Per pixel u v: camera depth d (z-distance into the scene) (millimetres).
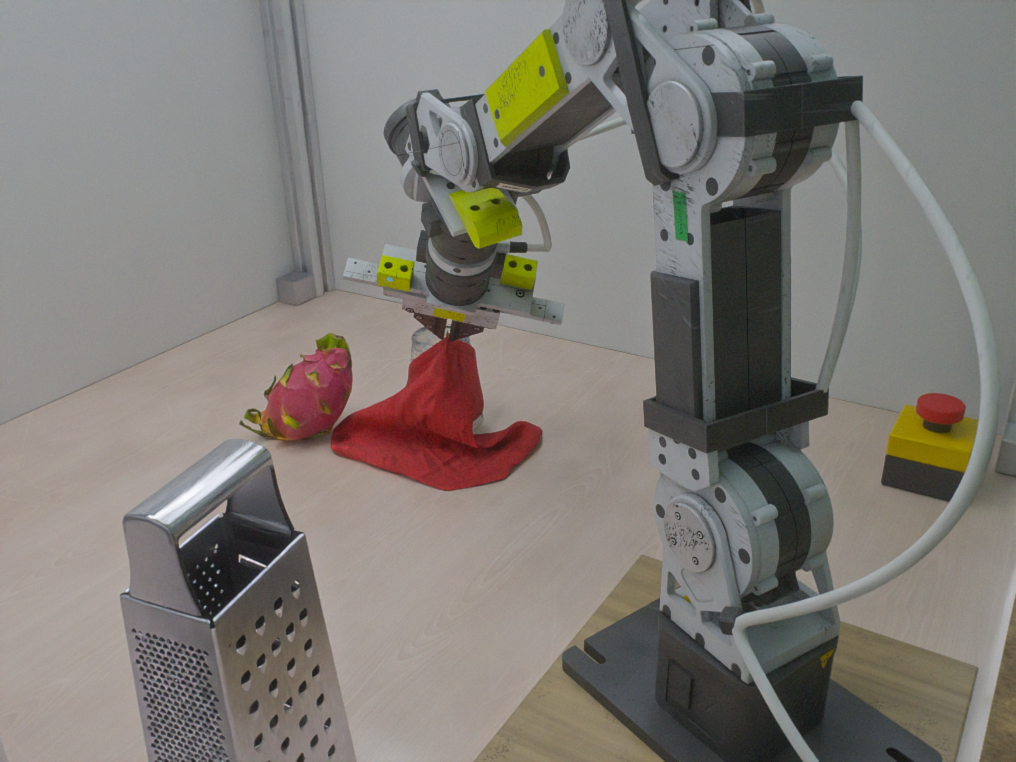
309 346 1182
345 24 1174
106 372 1113
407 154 750
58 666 672
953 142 853
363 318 1263
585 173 1071
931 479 828
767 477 512
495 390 1054
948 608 701
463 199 704
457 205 702
